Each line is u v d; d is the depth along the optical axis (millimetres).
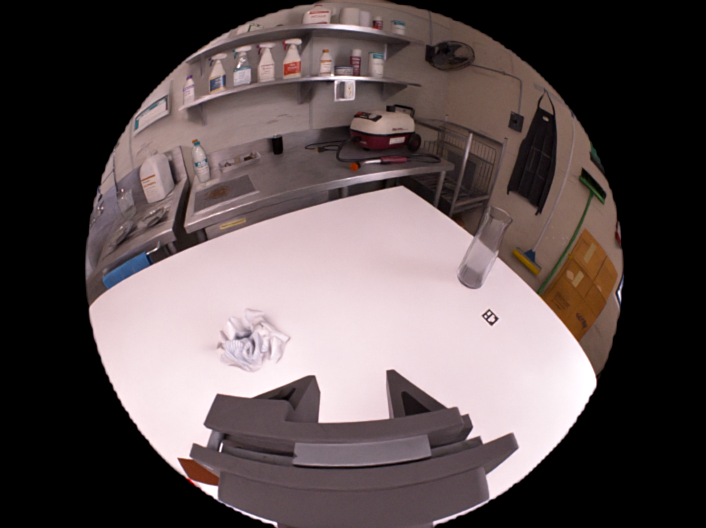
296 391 93
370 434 57
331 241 666
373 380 397
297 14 629
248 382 375
